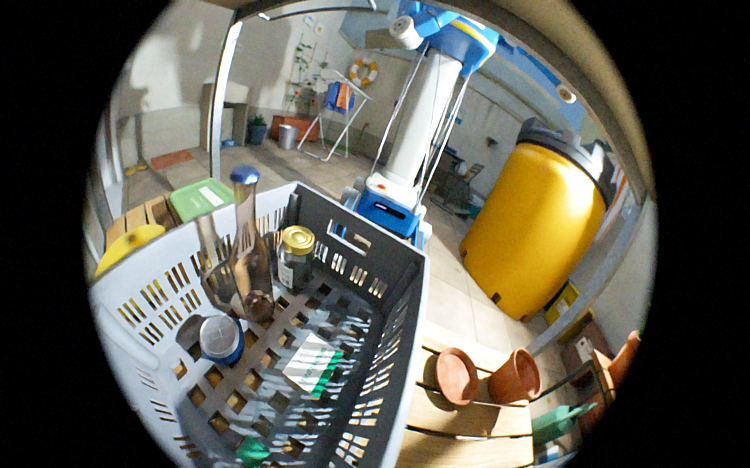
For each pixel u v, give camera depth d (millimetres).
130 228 150
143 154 516
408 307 220
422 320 165
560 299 870
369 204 629
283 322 245
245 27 761
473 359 309
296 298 292
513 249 809
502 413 189
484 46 321
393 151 757
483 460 107
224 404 104
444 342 335
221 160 1050
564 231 550
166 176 600
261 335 210
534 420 246
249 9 177
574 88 85
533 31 79
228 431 80
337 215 304
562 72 86
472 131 2428
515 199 819
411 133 691
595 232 432
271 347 203
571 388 343
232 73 1017
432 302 747
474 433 159
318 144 2637
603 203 361
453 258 1185
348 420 151
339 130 3266
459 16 278
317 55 1880
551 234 611
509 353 589
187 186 274
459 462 114
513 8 70
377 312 337
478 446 135
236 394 130
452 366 280
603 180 320
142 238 162
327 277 363
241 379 144
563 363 542
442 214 1994
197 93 795
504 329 731
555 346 689
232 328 158
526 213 741
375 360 231
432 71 542
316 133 2611
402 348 156
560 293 971
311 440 121
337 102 1648
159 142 644
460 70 552
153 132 541
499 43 348
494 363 307
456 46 399
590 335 408
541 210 654
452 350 304
